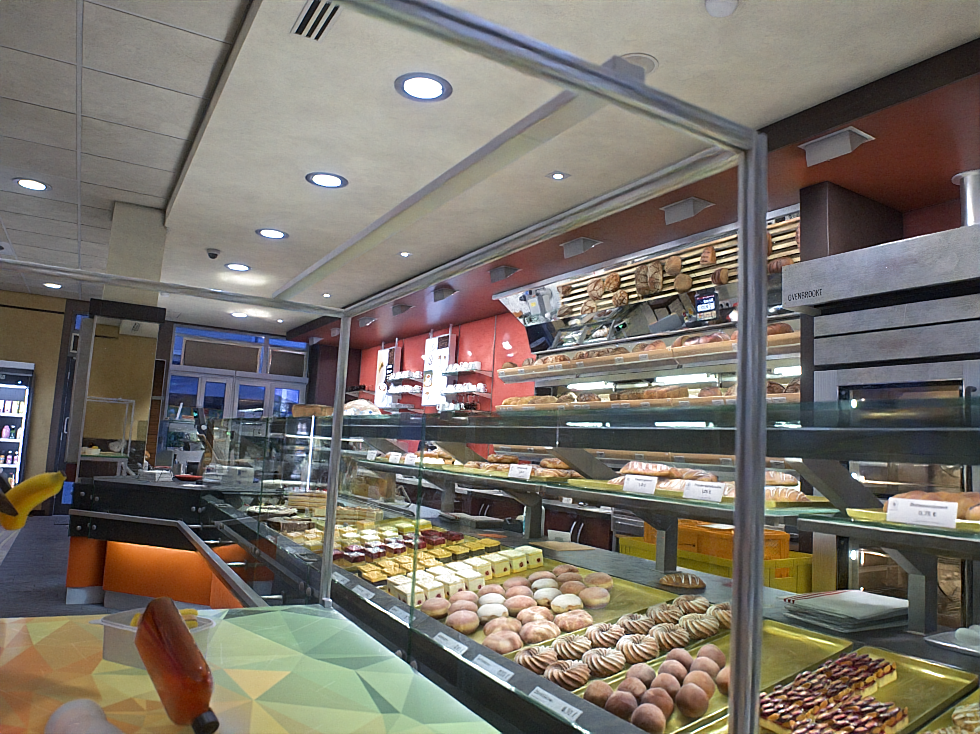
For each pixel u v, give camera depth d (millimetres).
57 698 982
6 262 1389
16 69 3325
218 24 2901
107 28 2953
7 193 5208
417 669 1650
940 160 3206
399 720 1001
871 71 2741
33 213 5696
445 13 507
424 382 8861
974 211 3283
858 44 2567
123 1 2756
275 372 11102
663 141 3510
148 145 4206
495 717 1343
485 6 2497
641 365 5022
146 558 4817
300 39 2766
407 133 3588
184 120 3841
